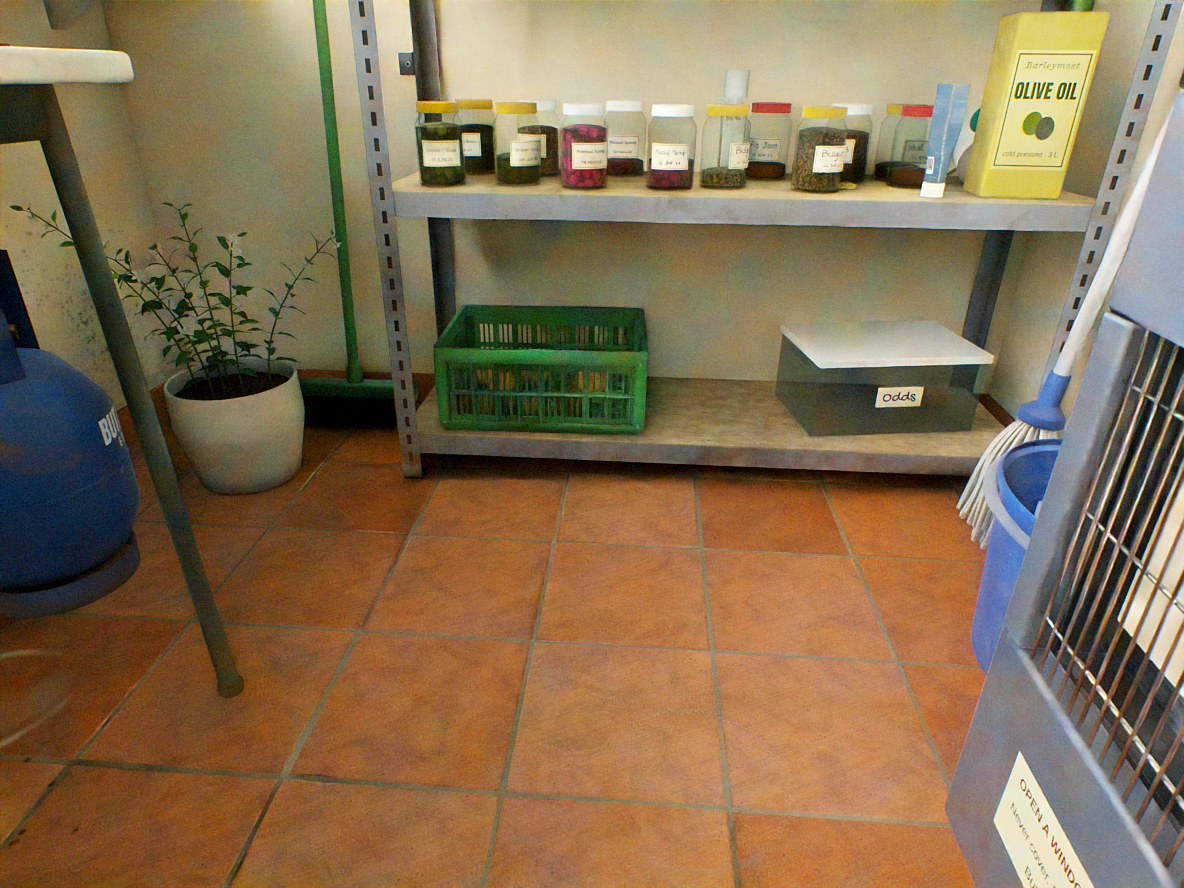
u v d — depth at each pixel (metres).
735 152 1.254
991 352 1.669
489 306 1.635
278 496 1.427
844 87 1.457
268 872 0.758
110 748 0.896
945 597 1.167
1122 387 0.516
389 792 0.843
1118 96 1.281
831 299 1.643
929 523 1.362
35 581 1.077
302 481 1.480
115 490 1.113
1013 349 1.605
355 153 1.581
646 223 1.600
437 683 0.995
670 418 1.521
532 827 0.805
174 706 0.955
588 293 1.678
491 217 1.253
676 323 1.693
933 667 1.029
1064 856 0.545
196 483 1.469
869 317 1.654
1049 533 0.583
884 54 1.427
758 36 1.429
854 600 1.160
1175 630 0.524
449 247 1.637
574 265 1.652
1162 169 0.472
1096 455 0.540
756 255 1.613
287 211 1.646
